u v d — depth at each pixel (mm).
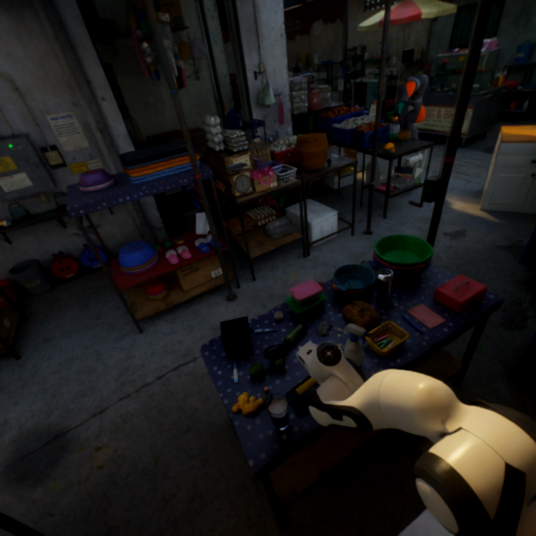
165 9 4516
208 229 3040
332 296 1676
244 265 3401
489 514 400
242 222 2730
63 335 2855
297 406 1179
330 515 1513
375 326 1462
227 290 2887
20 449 2014
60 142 3154
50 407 2238
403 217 3790
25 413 2229
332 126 4162
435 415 490
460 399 1884
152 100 5172
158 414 2067
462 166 4826
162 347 2556
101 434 2013
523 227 3265
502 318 2339
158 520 1594
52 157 3145
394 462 1657
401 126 6328
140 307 2783
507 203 3517
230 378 1333
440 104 5497
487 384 1940
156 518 1602
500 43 6511
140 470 1799
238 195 2686
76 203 2054
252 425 1153
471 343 1713
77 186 2384
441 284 1640
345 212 4122
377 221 3800
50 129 3075
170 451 1860
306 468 1475
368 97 9195
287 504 1377
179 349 2511
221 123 5876
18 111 2908
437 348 1372
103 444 1957
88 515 1659
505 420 468
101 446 1949
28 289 3397
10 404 2311
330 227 3515
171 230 4151
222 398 1262
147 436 1956
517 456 428
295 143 3261
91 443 1975
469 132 5272
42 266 3596
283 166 3255
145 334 2713
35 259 3460
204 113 5666
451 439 466
